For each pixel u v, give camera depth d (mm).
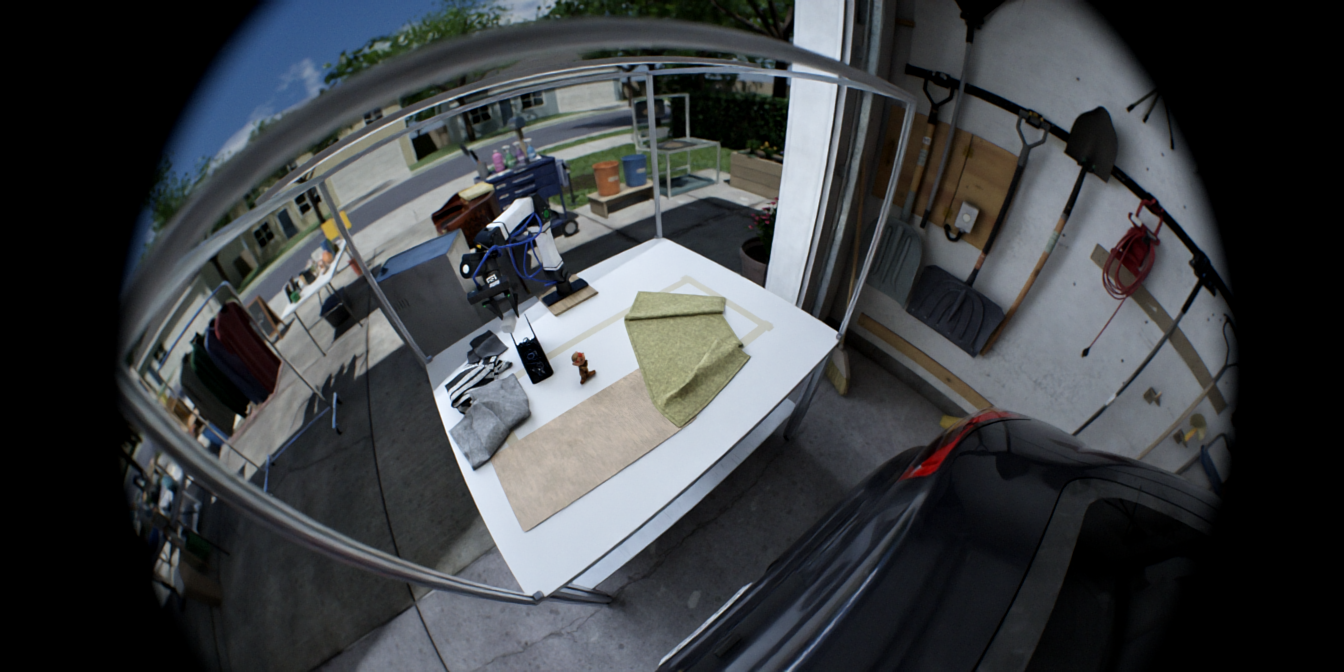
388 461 1598
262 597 734
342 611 933
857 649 293
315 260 2259
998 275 1059
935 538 375
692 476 808
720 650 455
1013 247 927
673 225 3310
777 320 1170
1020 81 456
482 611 1115
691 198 3849
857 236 1361
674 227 3275
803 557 655
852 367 1973
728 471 1332
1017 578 256
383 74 73
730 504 1468
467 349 1141
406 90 93
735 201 3767
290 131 54
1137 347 483
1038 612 194
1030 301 964
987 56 494
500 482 795
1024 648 169
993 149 752
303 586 937
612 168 3175
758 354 1064
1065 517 271
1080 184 470
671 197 3894
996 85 558
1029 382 1117
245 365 903
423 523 1367
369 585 1082
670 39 157
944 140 912
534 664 983
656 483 799
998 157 755
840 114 874
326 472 1497
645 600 1196
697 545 1350
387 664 822
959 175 957
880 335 1829
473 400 914
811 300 1691
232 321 804
